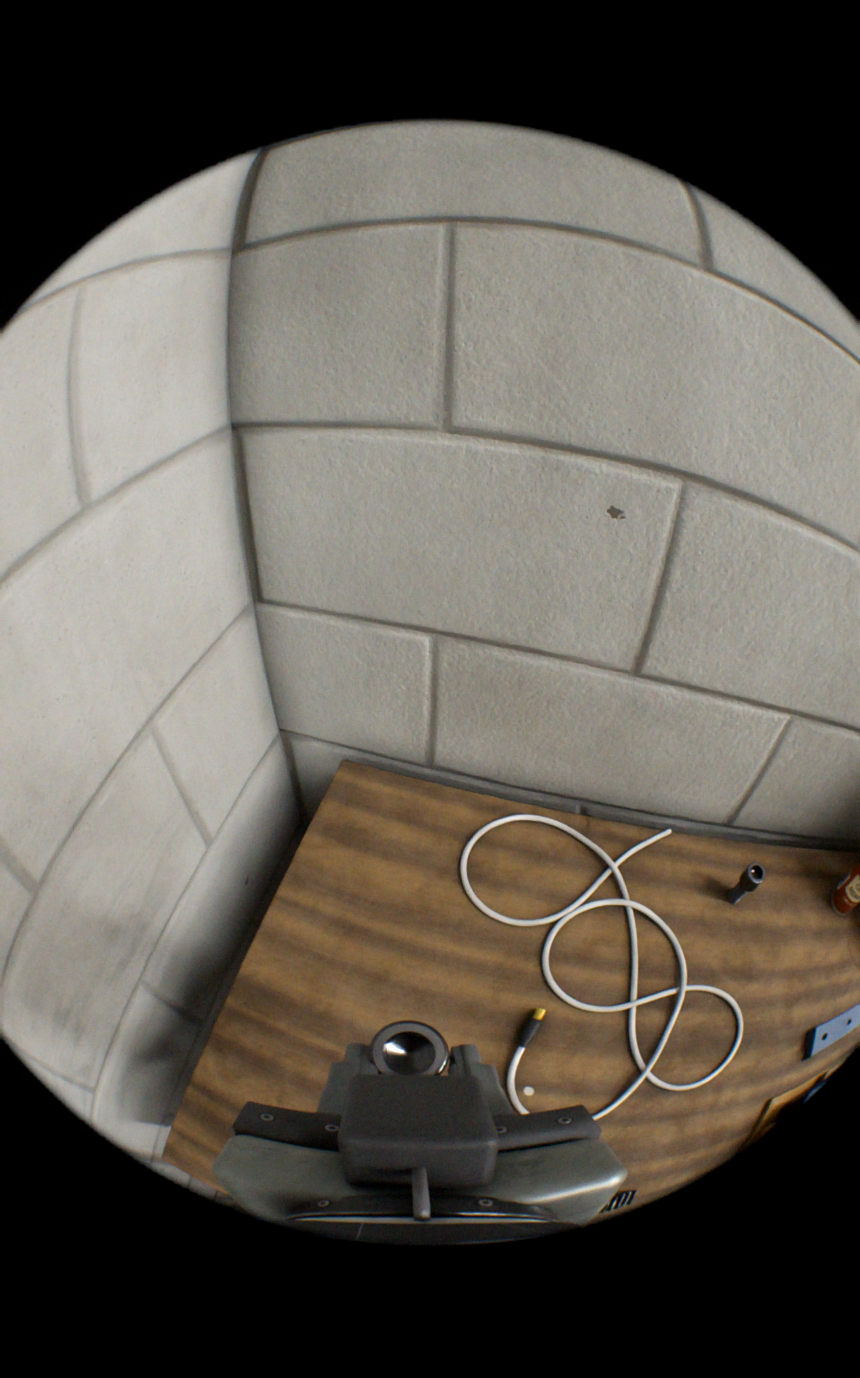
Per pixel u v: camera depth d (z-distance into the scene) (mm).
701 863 544
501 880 539
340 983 441
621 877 526
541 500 411
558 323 308
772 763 502
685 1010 401
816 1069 248
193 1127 273
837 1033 274
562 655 502
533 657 516
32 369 168
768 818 556
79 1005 293
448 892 527
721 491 355
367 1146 63
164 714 439
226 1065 350
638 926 488
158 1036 425
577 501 402
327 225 278
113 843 376
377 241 287
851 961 376
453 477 419
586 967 456
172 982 471
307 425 421
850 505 301
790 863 526
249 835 651
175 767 469
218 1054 358
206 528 443
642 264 247
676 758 540
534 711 556
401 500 445
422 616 519
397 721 623
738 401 297
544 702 544
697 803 574
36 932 258
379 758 679
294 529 493
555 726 561
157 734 436
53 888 291
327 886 525
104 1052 308
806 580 365
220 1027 383
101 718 351
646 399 327
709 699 482
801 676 424
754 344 255
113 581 338
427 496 437
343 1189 56
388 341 352
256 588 558
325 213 267
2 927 215
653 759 551
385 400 388
